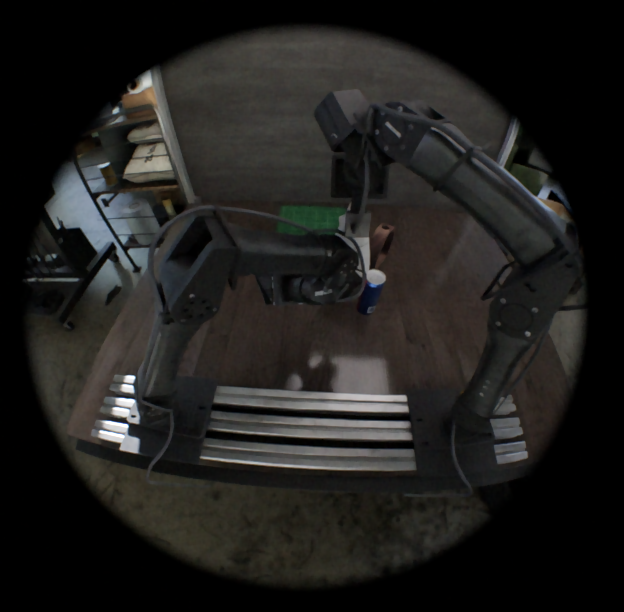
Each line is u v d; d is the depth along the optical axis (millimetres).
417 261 906
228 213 1099
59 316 1428
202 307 304
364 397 562
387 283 836
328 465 477
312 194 1131
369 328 725
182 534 933
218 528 962
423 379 629
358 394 567
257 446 498
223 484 1078
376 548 916
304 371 643
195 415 519
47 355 1451
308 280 479
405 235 1003
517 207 208
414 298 796
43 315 1432
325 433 515
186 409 526
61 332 1571
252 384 621
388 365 654
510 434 497
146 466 499
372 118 273
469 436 431
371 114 271
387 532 955
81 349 1494
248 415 537
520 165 2136
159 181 1441
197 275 268
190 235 317
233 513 1004
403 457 489
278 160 1014
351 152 319
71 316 1660
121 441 490
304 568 871
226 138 946
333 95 287
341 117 297
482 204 231
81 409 563
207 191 1138
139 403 399
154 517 965
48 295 1534
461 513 976
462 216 1109
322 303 470
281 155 997
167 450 481
